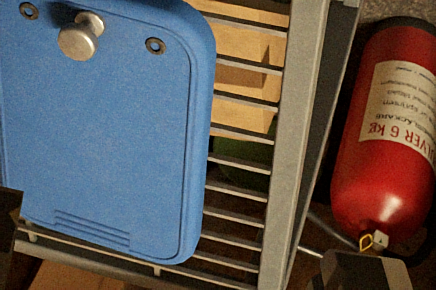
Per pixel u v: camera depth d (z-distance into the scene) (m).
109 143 0.438
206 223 1.566
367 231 1.092
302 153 0.426
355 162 1.123
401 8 1.342
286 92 0.396
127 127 0.424
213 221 1.570
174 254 0.497
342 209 1.126
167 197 0.458
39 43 0.398
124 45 0.382
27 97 0.431
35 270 1.473
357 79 1.312
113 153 0.443
